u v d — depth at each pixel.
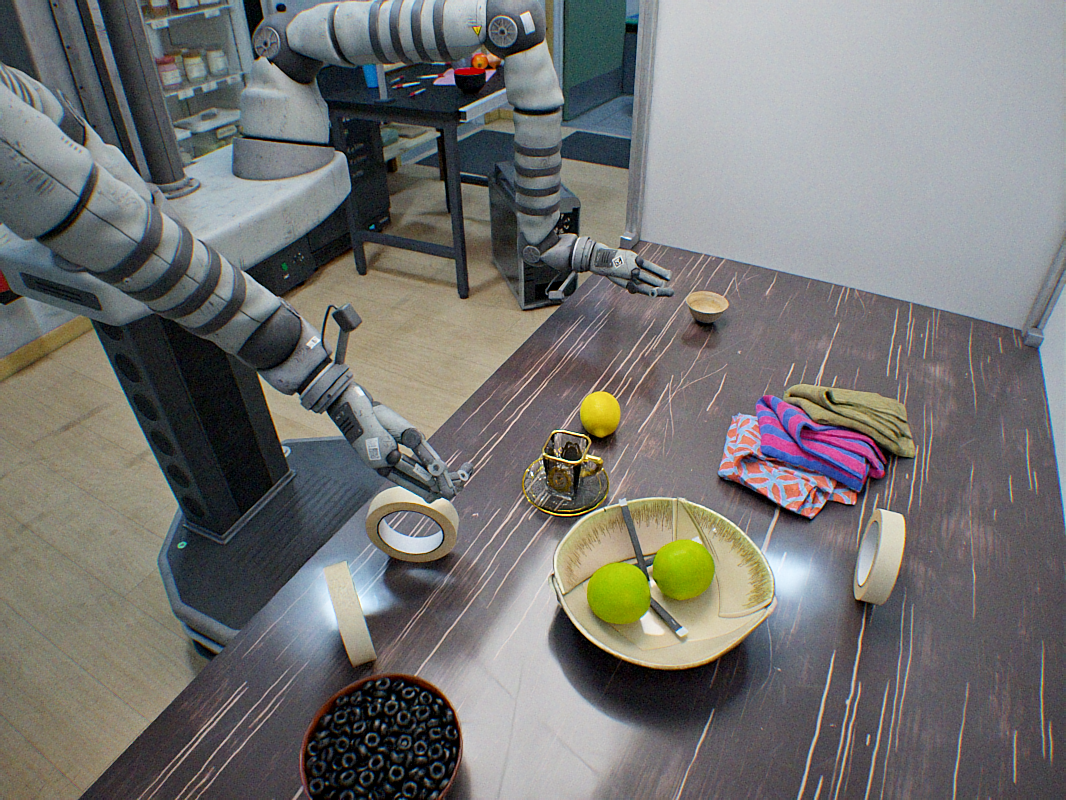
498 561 0.820
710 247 1.478
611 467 0.951
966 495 0.899
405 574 0.803
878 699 0.668
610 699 0.677
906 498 0.897
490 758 0.628
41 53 0.862
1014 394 1.083
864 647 0.717
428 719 0.601
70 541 1.787
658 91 1.338
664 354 1.176
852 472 0.882
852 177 1.252
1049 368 1.103
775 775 0.610
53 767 1.288
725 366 1.147
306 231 1.075
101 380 2.400
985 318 1.271
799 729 0.646
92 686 1.444
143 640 1.548
